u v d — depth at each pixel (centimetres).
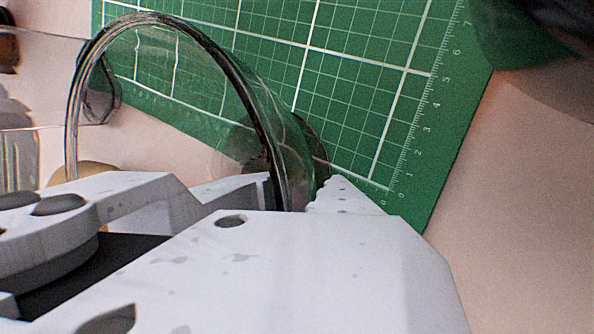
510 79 8.5
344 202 7.0
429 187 12.9
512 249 11.7
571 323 11.1
